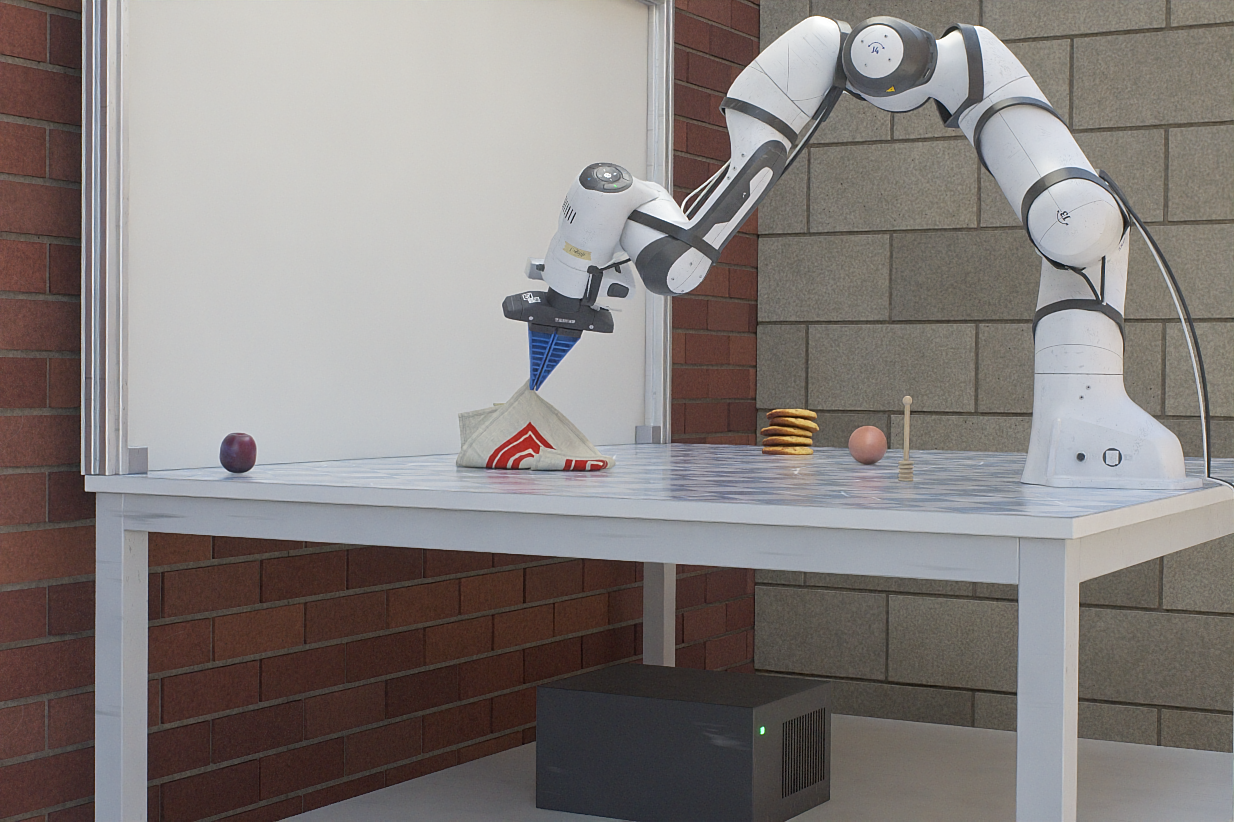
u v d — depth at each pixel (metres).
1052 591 1.896
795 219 4.383
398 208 3.107
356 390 3.017
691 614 4.168
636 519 2.122
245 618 2.880
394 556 3.212
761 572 4.437
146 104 2.598
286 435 2.868
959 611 4.204
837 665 4.348
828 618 4.357
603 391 3.702
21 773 2.496
